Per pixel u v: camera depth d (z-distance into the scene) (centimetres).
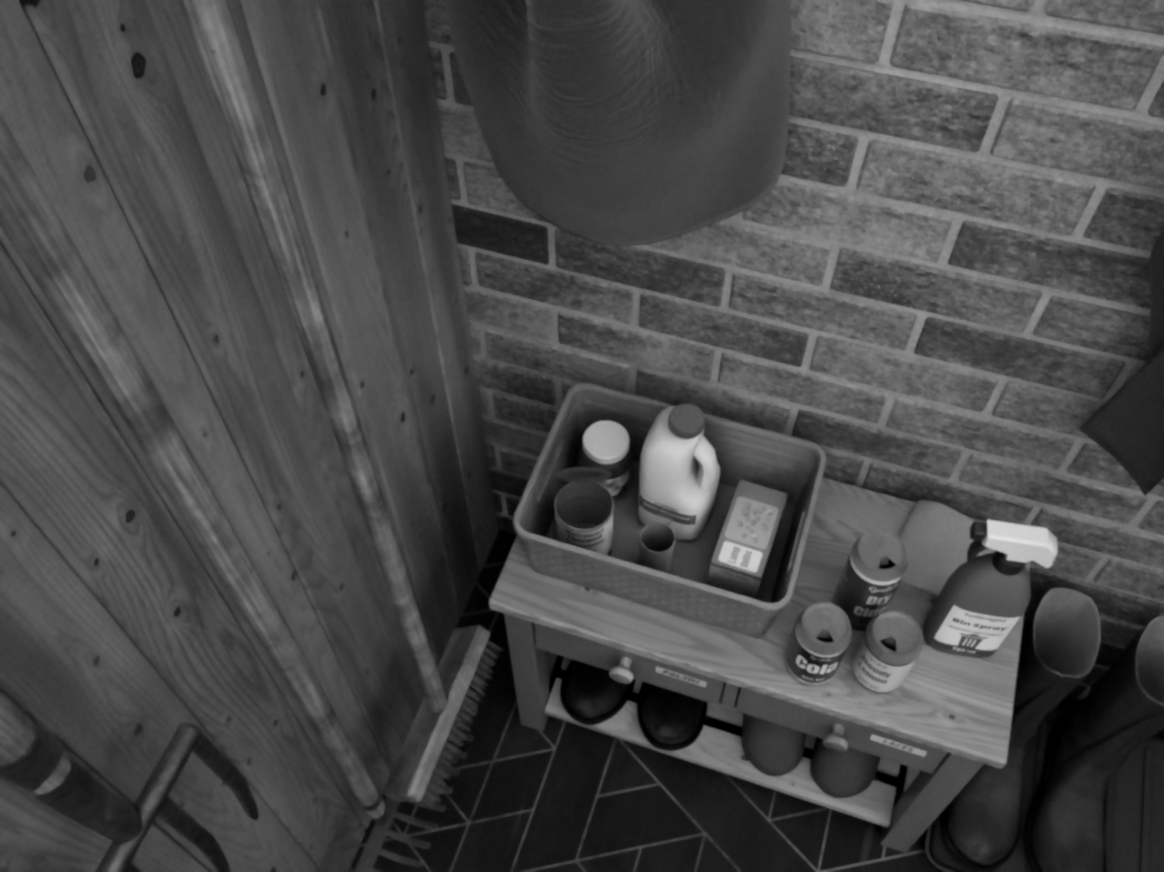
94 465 84.2
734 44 91.6
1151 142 104.0
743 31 91.1
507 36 96.8
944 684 142.4
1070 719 179.3
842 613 135.3
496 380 170.9
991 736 138.5
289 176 100.6
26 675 83.0
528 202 117.9
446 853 177.4
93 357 70.5
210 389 97.6
